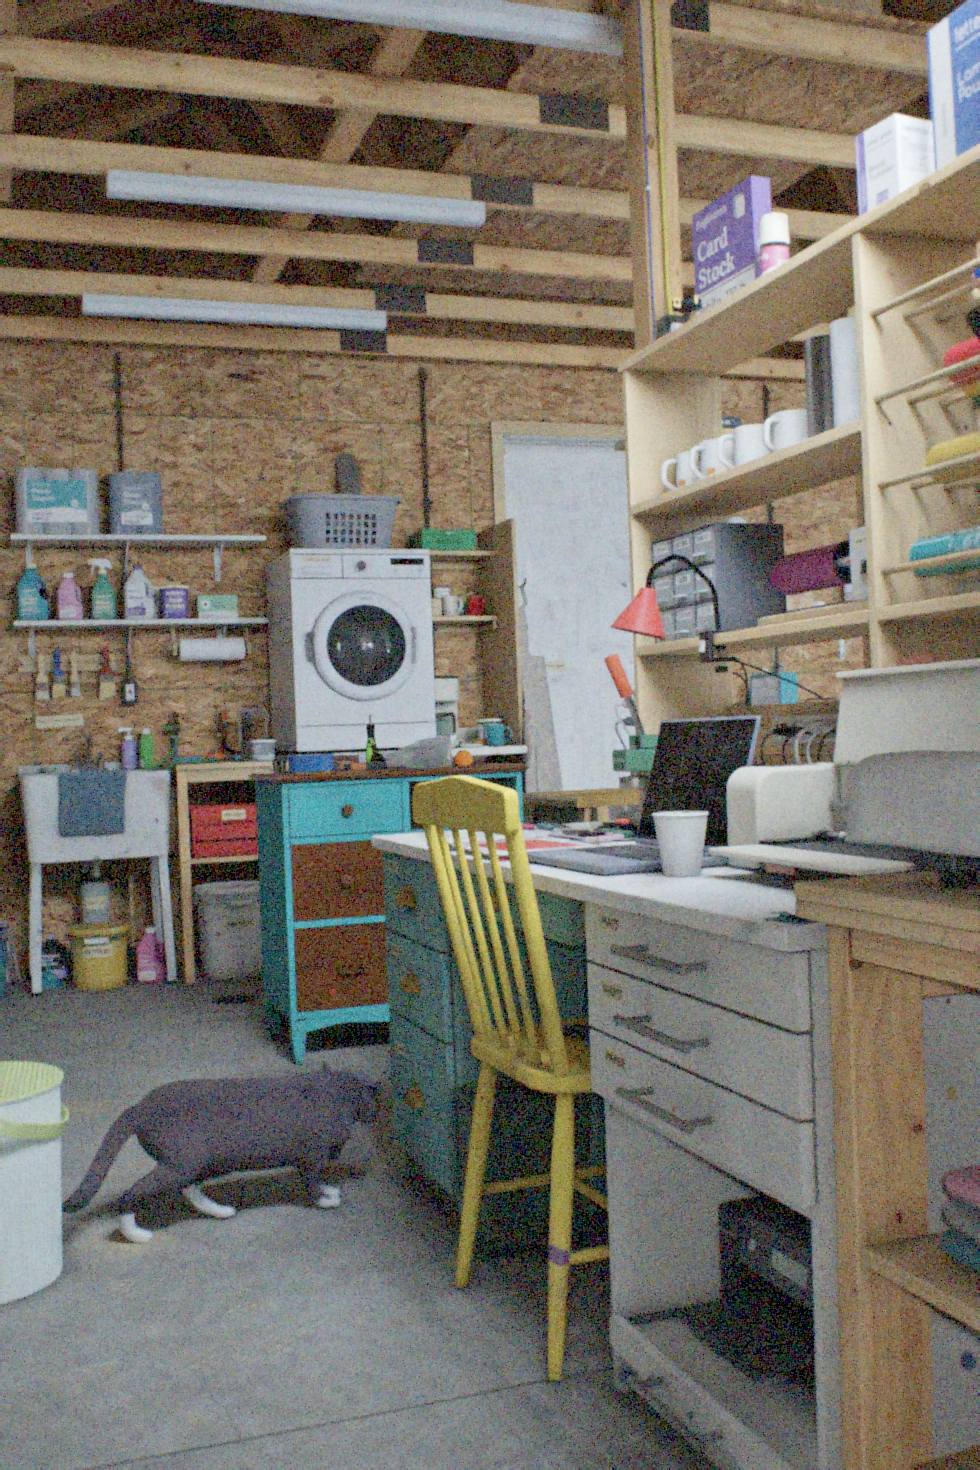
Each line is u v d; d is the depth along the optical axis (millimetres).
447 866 2340
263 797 4445
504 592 6396
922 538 2050
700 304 2763
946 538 1976
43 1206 2484
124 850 5578
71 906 6075
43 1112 2487
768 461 2372
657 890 1850
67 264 6103
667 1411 1733
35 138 4117
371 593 5855
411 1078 2912
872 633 2111
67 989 5601
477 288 5753
